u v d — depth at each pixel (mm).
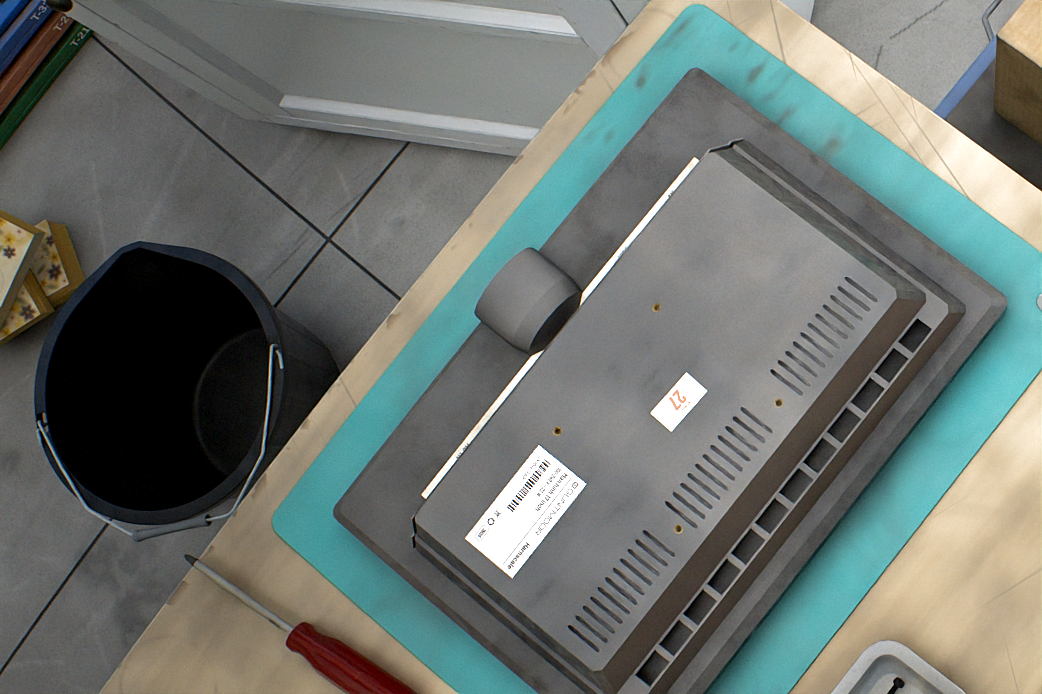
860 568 834
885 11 1726
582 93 881
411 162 1704
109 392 1498
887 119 876
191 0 1222
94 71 1728
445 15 1147
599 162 872
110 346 1486
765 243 796
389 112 1540
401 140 1708
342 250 1691
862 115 877
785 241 796
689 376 785
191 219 1697
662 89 879
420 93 1450
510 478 778
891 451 821
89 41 1735
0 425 1661
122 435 1506
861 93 879
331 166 1705
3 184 1707
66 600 1628
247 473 1383
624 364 787
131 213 1699
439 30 1218
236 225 1695
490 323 815
